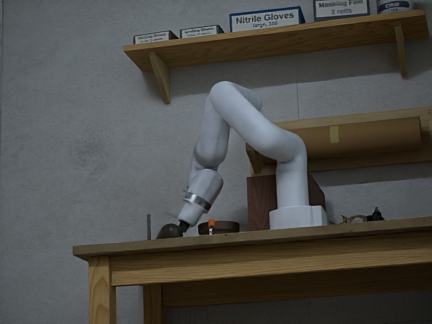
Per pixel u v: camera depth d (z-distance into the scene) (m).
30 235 3.387
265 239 2.634
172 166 3.333
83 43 3.504
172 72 3.408
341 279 3.071
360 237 2.627
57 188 3.404
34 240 3.380
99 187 3.372
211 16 3.423
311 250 2.647
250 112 2.795
